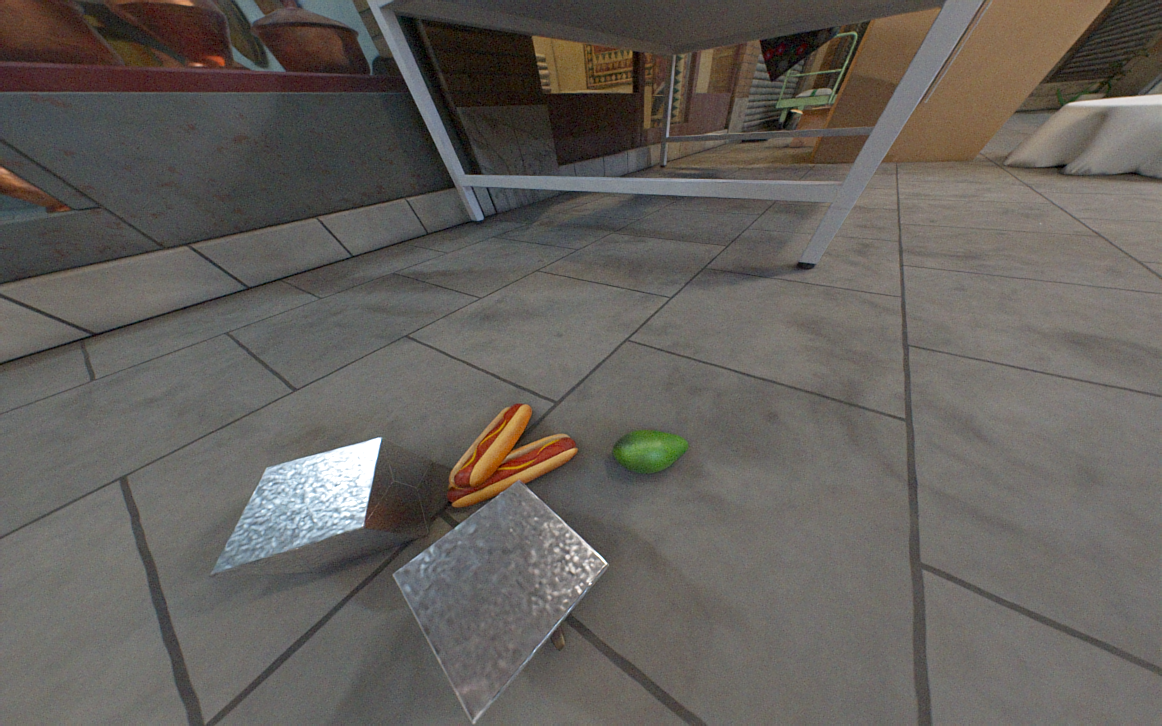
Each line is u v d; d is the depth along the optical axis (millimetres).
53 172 584
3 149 541
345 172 923
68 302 637
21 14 567
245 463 376
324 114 834
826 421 366
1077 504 276
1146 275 577
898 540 263
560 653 222
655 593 246
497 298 691
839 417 369
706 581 250
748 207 1161
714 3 1037
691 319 565
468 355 524
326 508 235
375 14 763
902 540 263
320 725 203
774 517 285
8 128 537
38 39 589
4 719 215
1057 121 1276
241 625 248
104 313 678
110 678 228
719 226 999
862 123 1631
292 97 776
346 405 446
